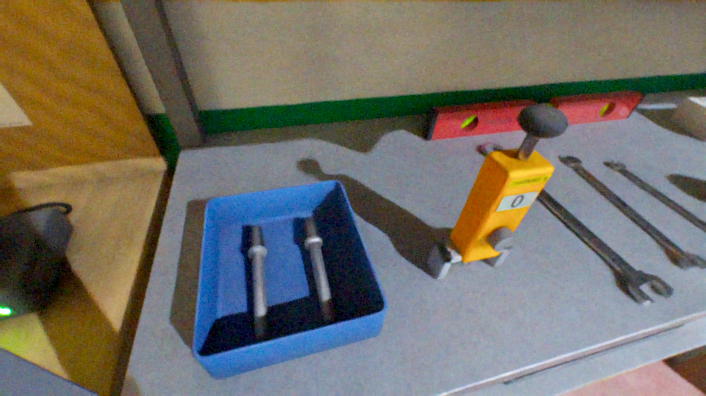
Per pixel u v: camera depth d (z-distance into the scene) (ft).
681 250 1.193
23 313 1.058
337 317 0.941
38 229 1.175
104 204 1.504
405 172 1.493
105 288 1.188
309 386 0.811
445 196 1.381
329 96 1.707
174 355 0.849
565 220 1.288
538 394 1.973
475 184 0.862
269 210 1.184
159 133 1.606
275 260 1.079
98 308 1.130
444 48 1.685
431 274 1.080
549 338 0.936
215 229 1.105
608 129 1.907
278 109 1.683
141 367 0.824
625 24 1.880
